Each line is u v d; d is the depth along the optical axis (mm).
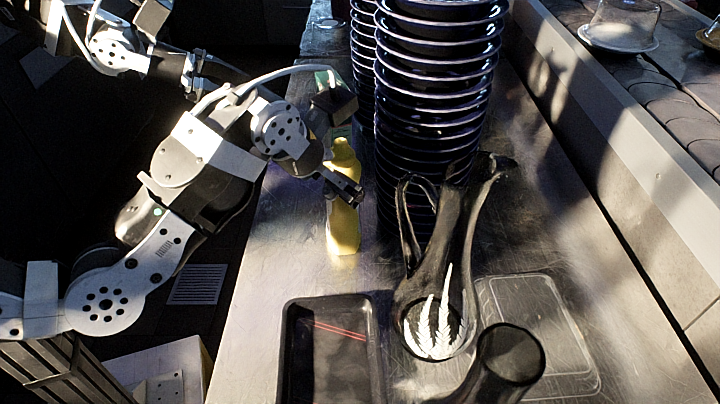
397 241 678
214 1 2928
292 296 599
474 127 519
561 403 492
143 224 354
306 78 1096
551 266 642
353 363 525
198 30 3067
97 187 1858
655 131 625
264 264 642
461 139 572
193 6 2950
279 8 2987
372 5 715
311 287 611
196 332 1526
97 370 714
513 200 752
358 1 763
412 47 455
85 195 1777
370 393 498
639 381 511
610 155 736
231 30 3068
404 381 510
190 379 925
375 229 697
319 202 745
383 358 531
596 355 536
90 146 1810
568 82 860
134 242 353
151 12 553
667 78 760
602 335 557
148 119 2411
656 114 668
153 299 1628
